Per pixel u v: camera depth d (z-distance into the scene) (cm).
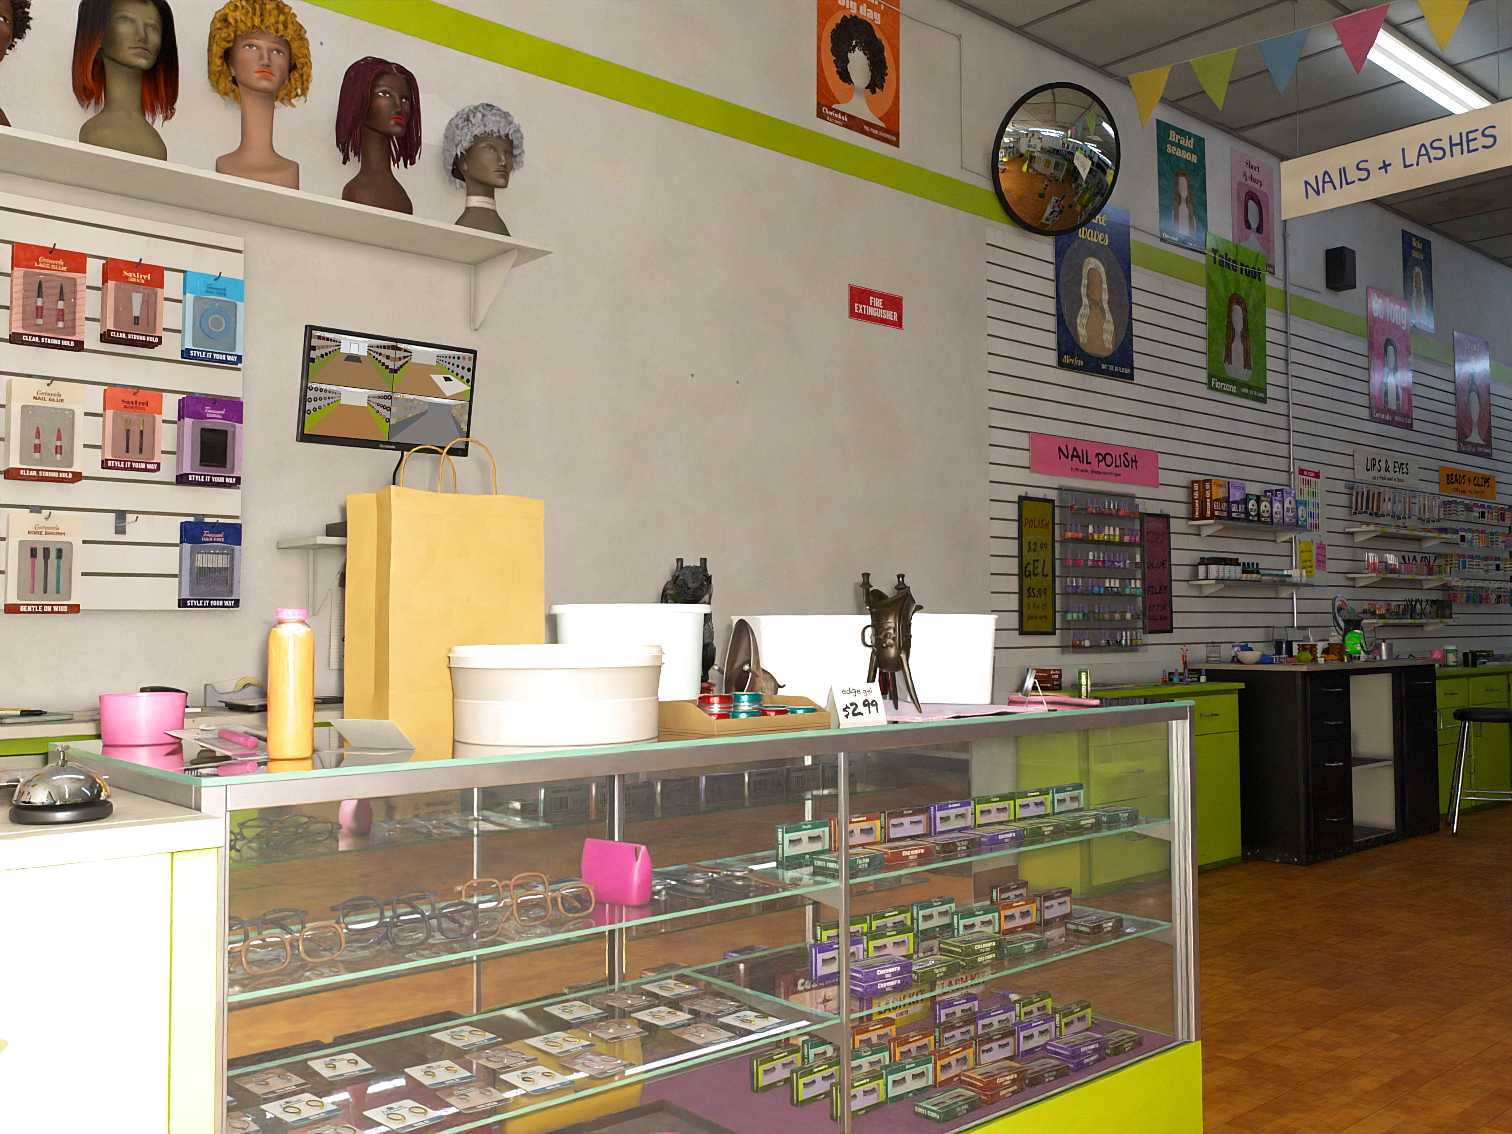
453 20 387.1
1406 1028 356.8
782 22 476.1
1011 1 541.3
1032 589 561.7
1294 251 731.2
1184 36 574.0
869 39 506.3
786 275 473.0
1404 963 424.8
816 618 221.2
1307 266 740.9
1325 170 529.6
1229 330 679.3
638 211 429.9
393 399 354.6
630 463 424.3
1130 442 616.2
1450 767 741.1
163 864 118.9
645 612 185.5
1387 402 802.8
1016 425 559.1
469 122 365.8
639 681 164.5
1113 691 537.9
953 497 530.1
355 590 180.5
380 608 176.3
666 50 440.1
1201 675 635.8
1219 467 669.2
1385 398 801.2
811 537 476.7
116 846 114.7
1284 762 603.9
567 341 409.8
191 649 331.7
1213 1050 339.3
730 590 450.4
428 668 177.2
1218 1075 320.5
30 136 286.7
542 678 158.2
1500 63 605.6
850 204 496.4
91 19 302.2
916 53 524.6
